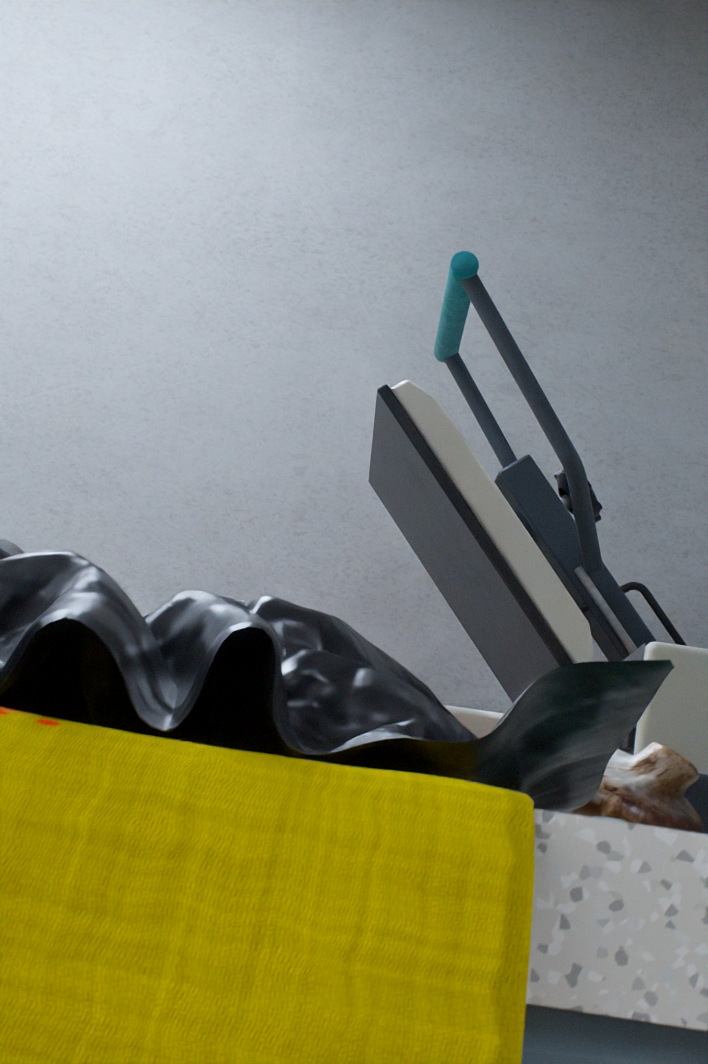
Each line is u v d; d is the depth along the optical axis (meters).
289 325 2.232
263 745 0.343
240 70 2.331
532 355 2.225
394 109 2.318
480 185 2.289
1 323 2.229
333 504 2.168
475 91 2.326
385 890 0.262
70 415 2.196
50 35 2.342
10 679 0.308
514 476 1.769
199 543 2.152
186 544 2.152
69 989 0.243
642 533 2.162
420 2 2.362
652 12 2.362
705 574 2.148
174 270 2.251
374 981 0.249
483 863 0.269
